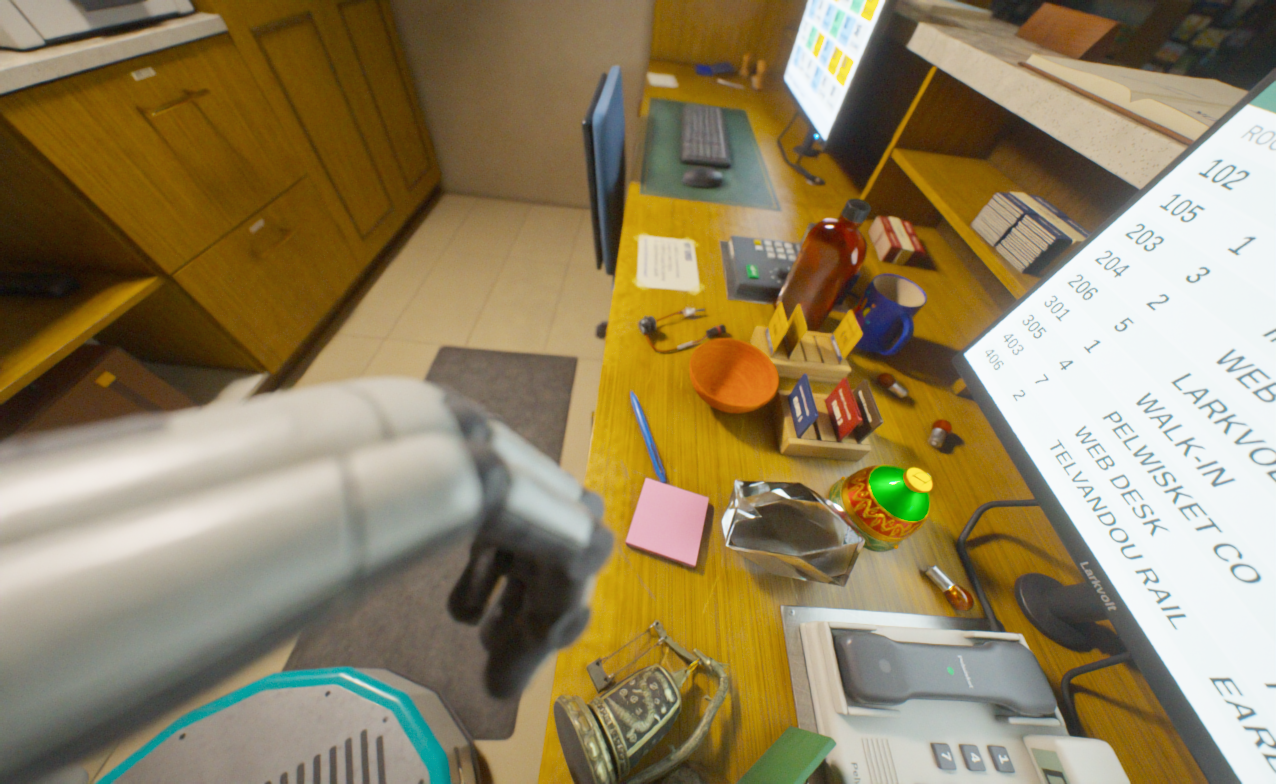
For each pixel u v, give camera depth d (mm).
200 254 1008
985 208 592
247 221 1117
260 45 1099
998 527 467
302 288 1325
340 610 75
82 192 785
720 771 310
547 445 1299
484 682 124
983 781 298
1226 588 260
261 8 1097
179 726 631
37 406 810
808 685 349
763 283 685
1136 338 319
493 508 98
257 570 64
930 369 630
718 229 840
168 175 921
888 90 1192
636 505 439
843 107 860
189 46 937
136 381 969
